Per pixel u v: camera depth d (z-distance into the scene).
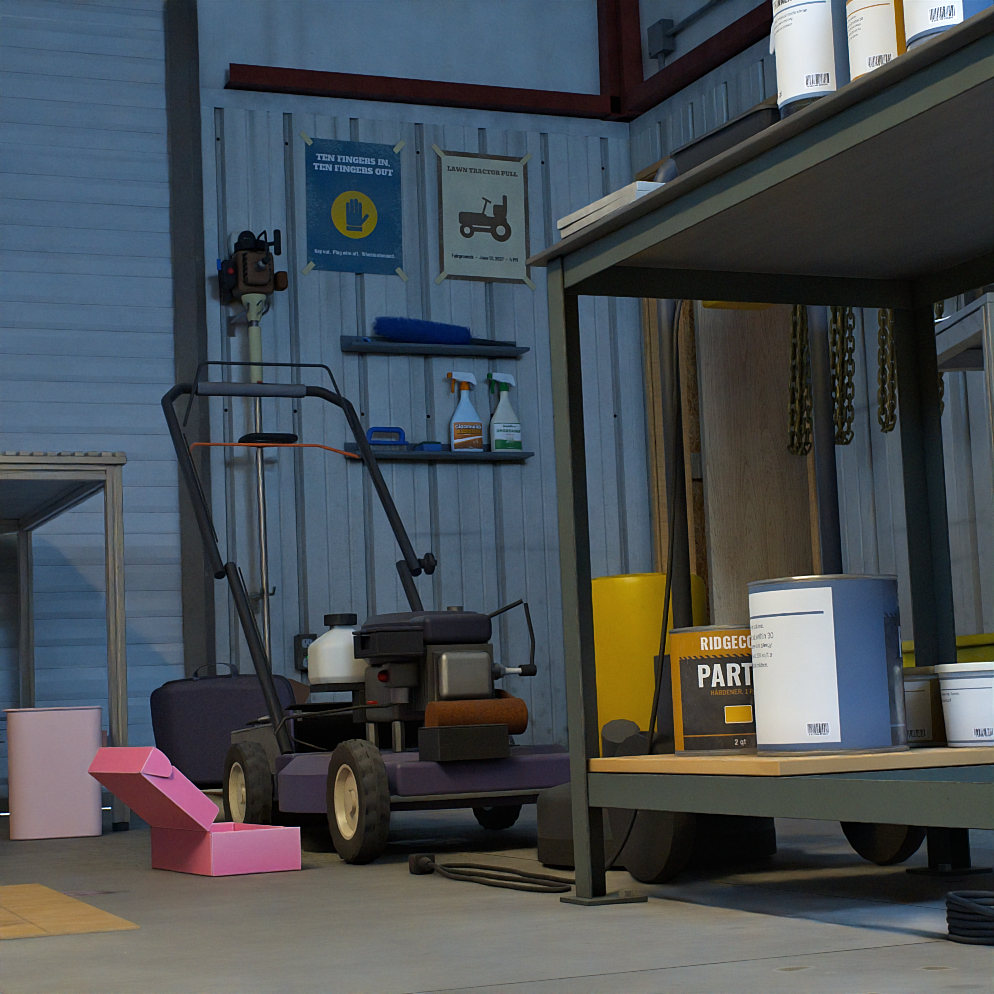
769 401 7.114
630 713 3.020
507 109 6.961
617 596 3.043
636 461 7.002
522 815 4.632
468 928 2.229
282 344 6.557
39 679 6.057
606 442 6.966
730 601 6.966
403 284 6.744
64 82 6.349
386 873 3.072
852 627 2.181
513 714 3.512
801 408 5.726
